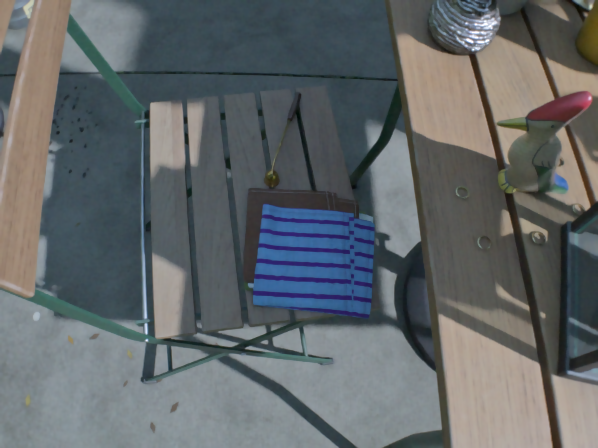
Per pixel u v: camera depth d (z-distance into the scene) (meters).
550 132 0.341
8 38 1.491
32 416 0.967
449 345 0.353
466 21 0.462
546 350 0.355
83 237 1.171
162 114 0.798
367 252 0.693
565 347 0.344
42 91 0.496
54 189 1.230
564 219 0.410
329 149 0.781
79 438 0.955
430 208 0.408
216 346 0.748
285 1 1.618
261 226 0.684
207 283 0.665
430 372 1.061
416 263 1.152
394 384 1.046
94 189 1.236
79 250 1.154
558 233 0.403
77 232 1.176
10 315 1.067
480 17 0.459
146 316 0.657
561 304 0.368
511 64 0.498
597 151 0.449
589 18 0.485
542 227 0.405
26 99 0.463
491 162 0.434
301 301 0.651
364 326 1.105
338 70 1.473
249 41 1.515
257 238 0.683
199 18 1.558
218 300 0.655
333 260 0.672
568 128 0.466
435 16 0.481
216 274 0.672
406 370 1.061
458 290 0.374
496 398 0.336
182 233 0.698
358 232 0.704
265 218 0.688
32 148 0.459
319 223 0.698
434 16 0.483
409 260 1.187
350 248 0.688
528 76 0.491
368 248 0.696
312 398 1.024
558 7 0.555
